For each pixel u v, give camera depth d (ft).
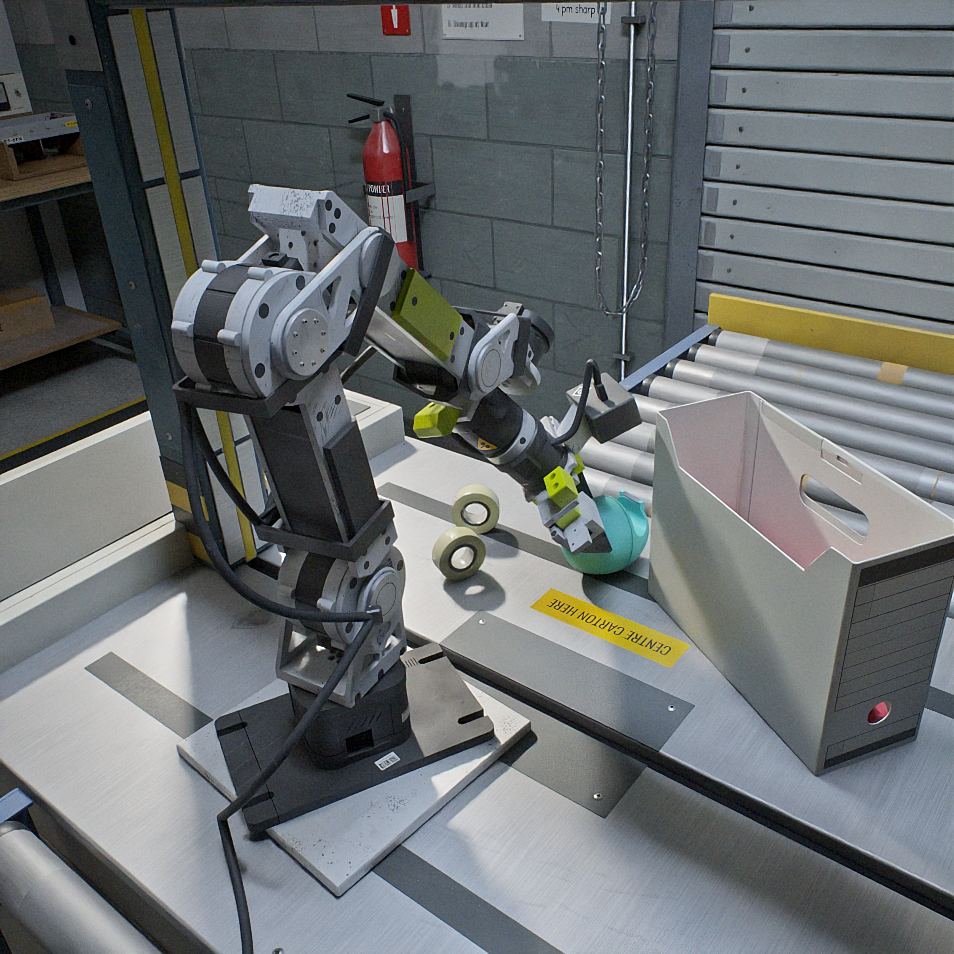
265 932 2.119
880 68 5.747
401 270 2.142
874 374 4.679
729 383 4.651
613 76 7.107
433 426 2.675
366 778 2.408
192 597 3.251
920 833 2.262
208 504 3.212
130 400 11.872
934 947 2.009
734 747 2.530
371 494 2.204
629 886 2.175
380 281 2.015
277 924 2.135
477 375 2.496
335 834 2.300
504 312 2.858
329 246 2.191
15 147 10.695
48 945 2.171
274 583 3.299
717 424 2.920
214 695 2.811
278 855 2.299
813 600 2.266
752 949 2.026
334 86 8.913
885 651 2.283
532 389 2.912
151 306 2.867
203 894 2.213
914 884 2.168
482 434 2.781
